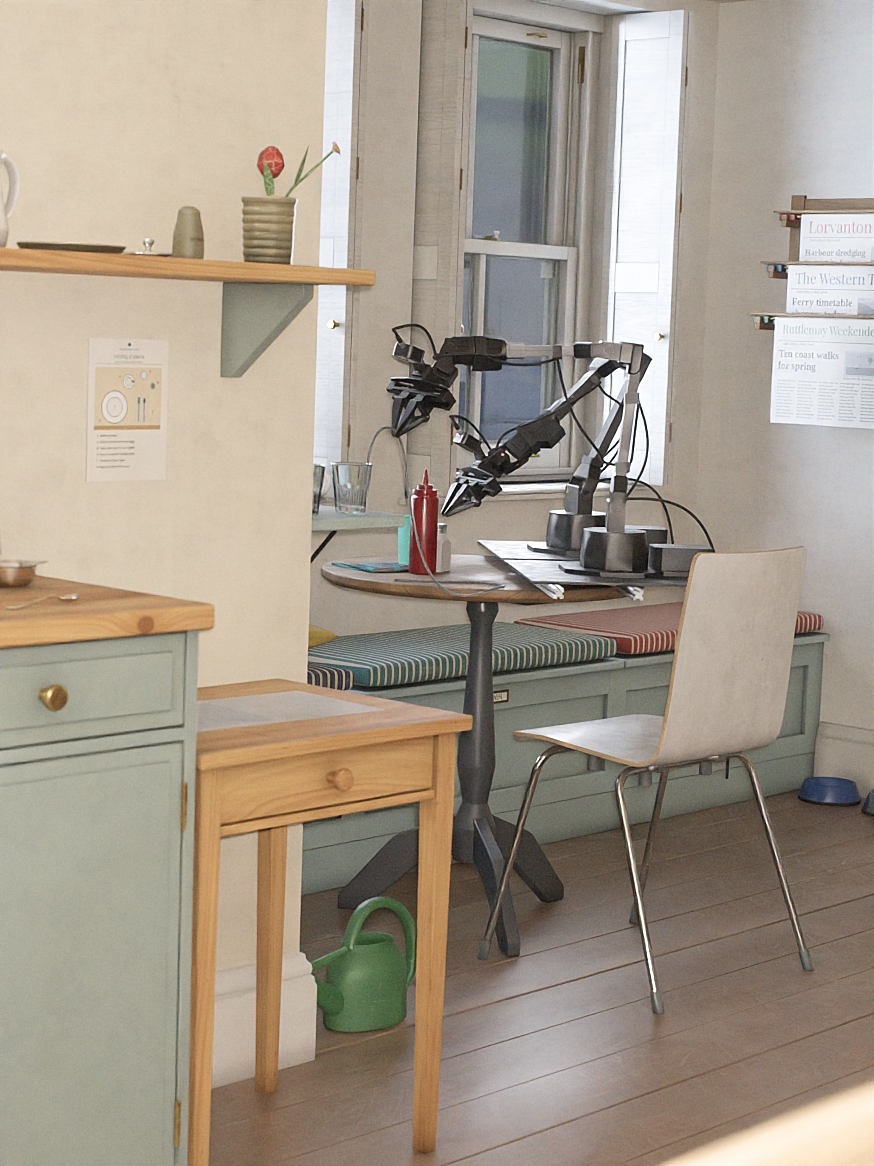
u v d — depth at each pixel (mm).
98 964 2801
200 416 3468
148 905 2851
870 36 5995
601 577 4325
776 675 4311
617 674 5557
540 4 6029
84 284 3281
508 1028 3974
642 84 6124
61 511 3294
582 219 6246
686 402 6400
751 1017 4087
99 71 3260
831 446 6158
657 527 4868
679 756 4179
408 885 4978
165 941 2878
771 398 6095
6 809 2674
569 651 5399
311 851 4858
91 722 2758
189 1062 2997
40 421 3250
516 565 4492
